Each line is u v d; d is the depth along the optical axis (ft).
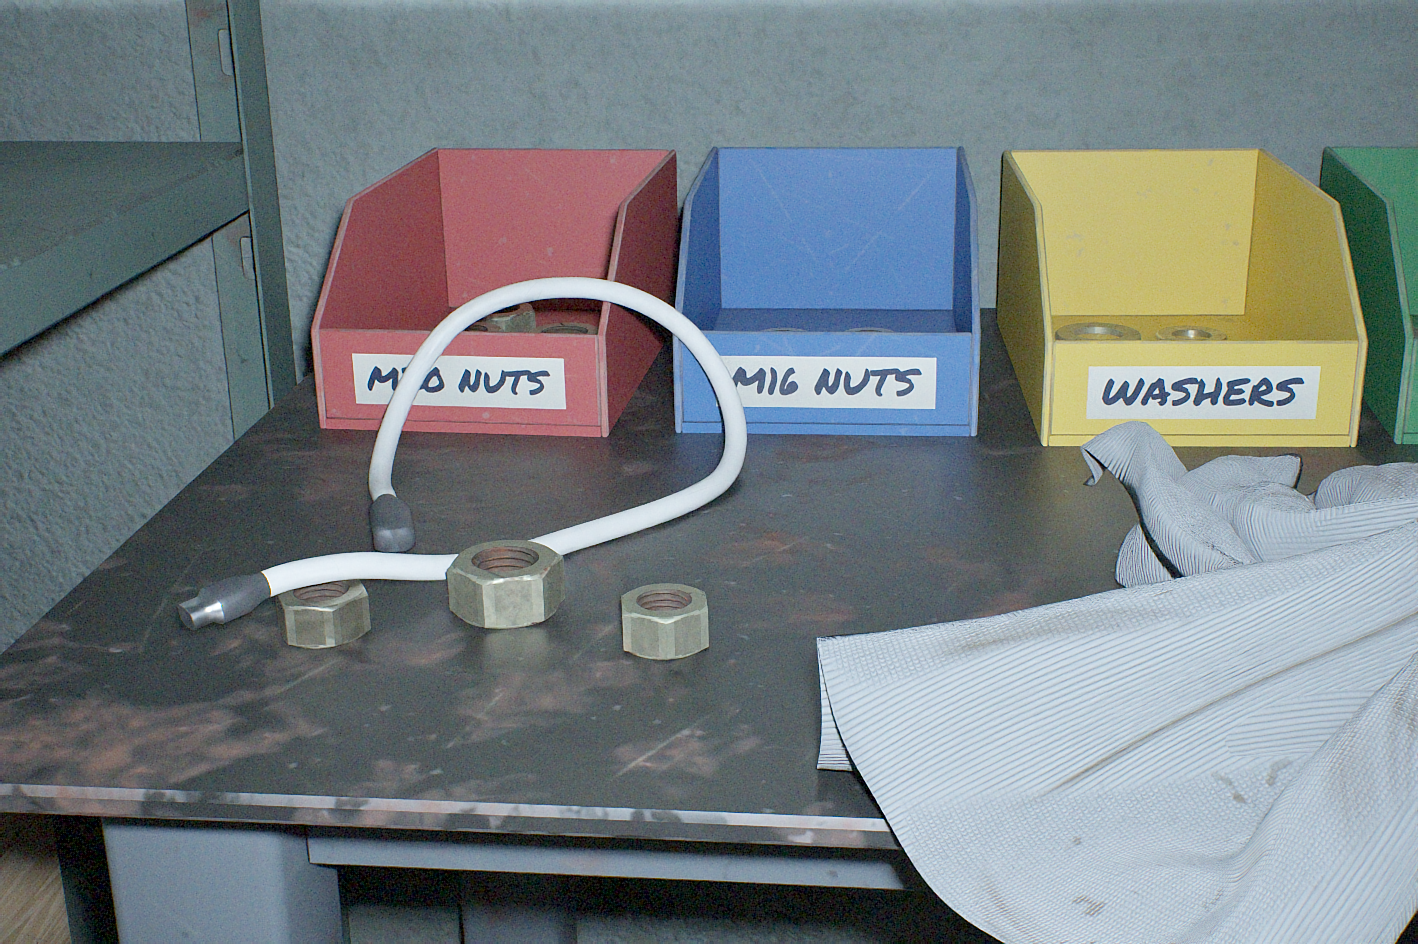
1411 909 1.218
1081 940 1.237
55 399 3.122
